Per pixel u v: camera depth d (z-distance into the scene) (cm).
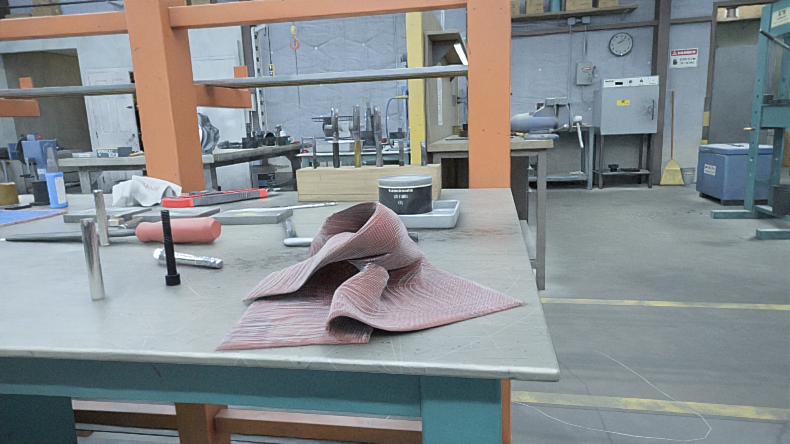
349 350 30.7
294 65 841.5
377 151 90.5
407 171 87.6
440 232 62.2
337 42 821.4
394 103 822.4
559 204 617.3
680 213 533.5
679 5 727.1
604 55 755.4
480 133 100.9
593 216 536.1
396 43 805.6
